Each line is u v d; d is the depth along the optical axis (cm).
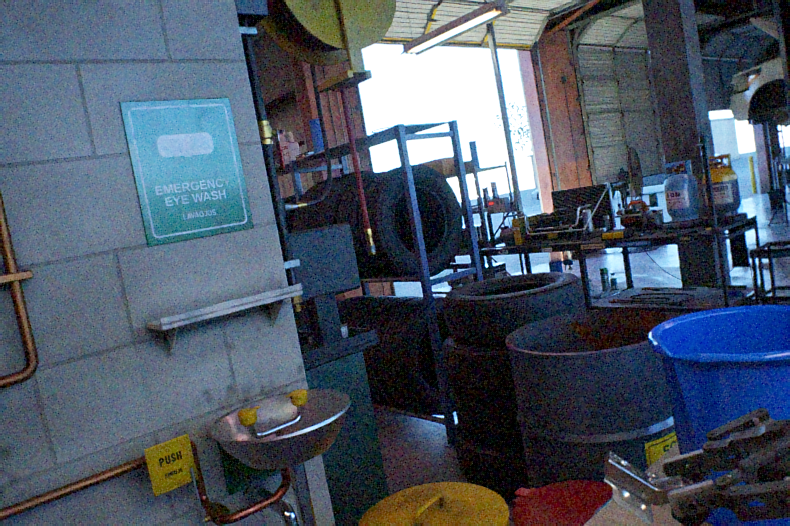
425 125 348.7
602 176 1092.9
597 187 498.1
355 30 170.2
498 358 266.8
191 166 138.7
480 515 169.2
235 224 144.9
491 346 273.2
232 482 141.7
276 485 149.2
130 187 130.4
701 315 97.8
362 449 248.0
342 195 385.6
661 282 699.4
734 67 1490.5
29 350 112.0
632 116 1168.8
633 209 469.5
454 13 828.7
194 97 140.1
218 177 142.7
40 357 118.3
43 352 118.7
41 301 118.8
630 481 51.9
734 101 958.4
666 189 435.4
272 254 151.1
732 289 423.8
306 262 236.3
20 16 118.0
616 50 1133.8
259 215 149.3
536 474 208.0
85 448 122.7
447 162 598.9
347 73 168.1
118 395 127.2
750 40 1456.5
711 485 47.7
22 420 115.8
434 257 367.3
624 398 184.8
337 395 133.7
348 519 242.4
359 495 246.1
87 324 124.0
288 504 134.7
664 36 472.4
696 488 48.1
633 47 1172.8
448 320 290.6
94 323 124.9
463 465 294.3
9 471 114.0
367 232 181.1
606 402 185.5
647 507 51.5
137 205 131.2
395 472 325.3
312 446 116.2
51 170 120.8
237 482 140.6
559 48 1033.5
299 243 234.7
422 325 357.4
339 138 744.0
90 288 124.7
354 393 246.6
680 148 480.5
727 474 47.6
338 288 245.1
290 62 733.9
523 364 202.0
